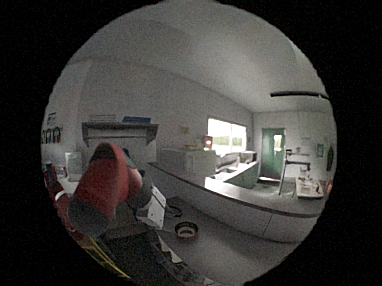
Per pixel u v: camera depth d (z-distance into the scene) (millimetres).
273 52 770
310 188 1058
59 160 676
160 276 590
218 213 671
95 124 787
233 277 169
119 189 172
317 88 781
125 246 1017
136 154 1440
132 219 1369
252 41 737
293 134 2924
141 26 561
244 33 641
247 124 3890
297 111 2666
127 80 1245
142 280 402
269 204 422
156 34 762
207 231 544
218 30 699
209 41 920
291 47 402
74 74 636
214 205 699
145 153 1526
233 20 468
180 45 1015
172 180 1101
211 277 203
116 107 1209
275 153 3599
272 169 3688
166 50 1099
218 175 2085
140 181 244
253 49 887
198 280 505
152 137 1276
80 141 921
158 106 1609
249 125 4045
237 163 2965
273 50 729
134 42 815
